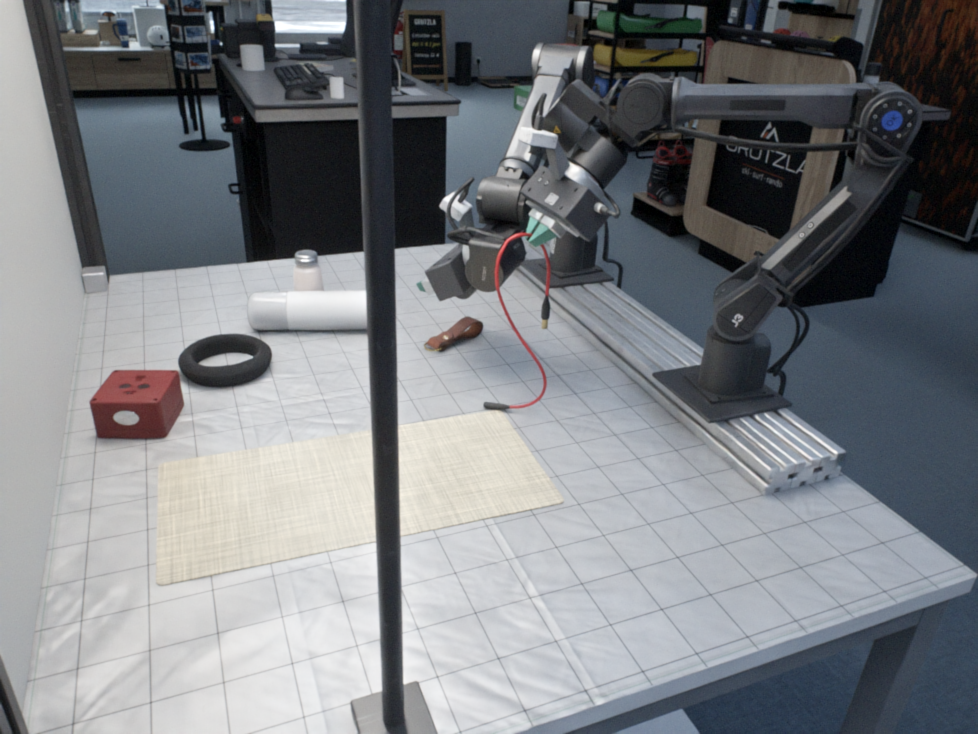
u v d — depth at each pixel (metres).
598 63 6.374
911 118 0.840
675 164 4.478
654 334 1.247
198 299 1.398
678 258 4.119
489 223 1.093
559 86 1.141
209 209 4.560
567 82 1.160
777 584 0.807
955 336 3.363
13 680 0.627
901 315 3.547
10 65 1.026
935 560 0.850
